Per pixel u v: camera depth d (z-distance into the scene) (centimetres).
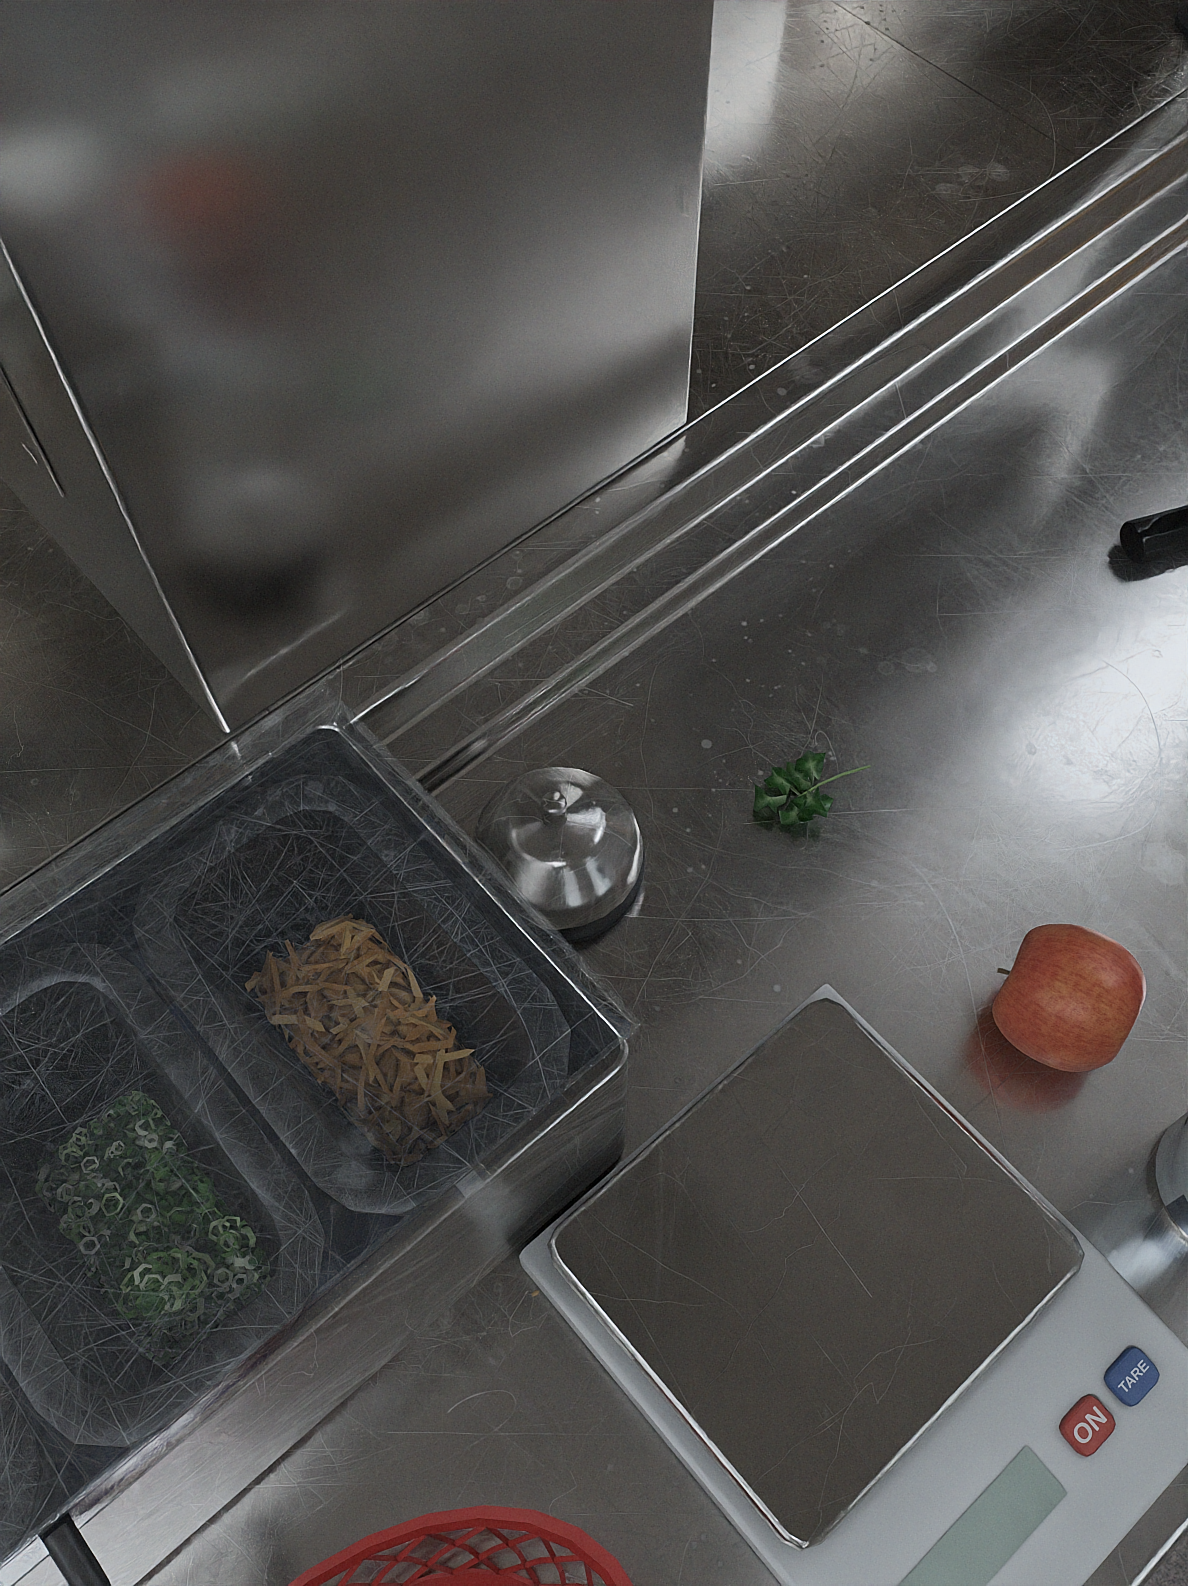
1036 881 69.4
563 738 73.6
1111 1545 54.0
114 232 44.9
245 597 61.5
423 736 71.6
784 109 90.0
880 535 79.8
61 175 42.4
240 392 53.2
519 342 62.4
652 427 74.6
